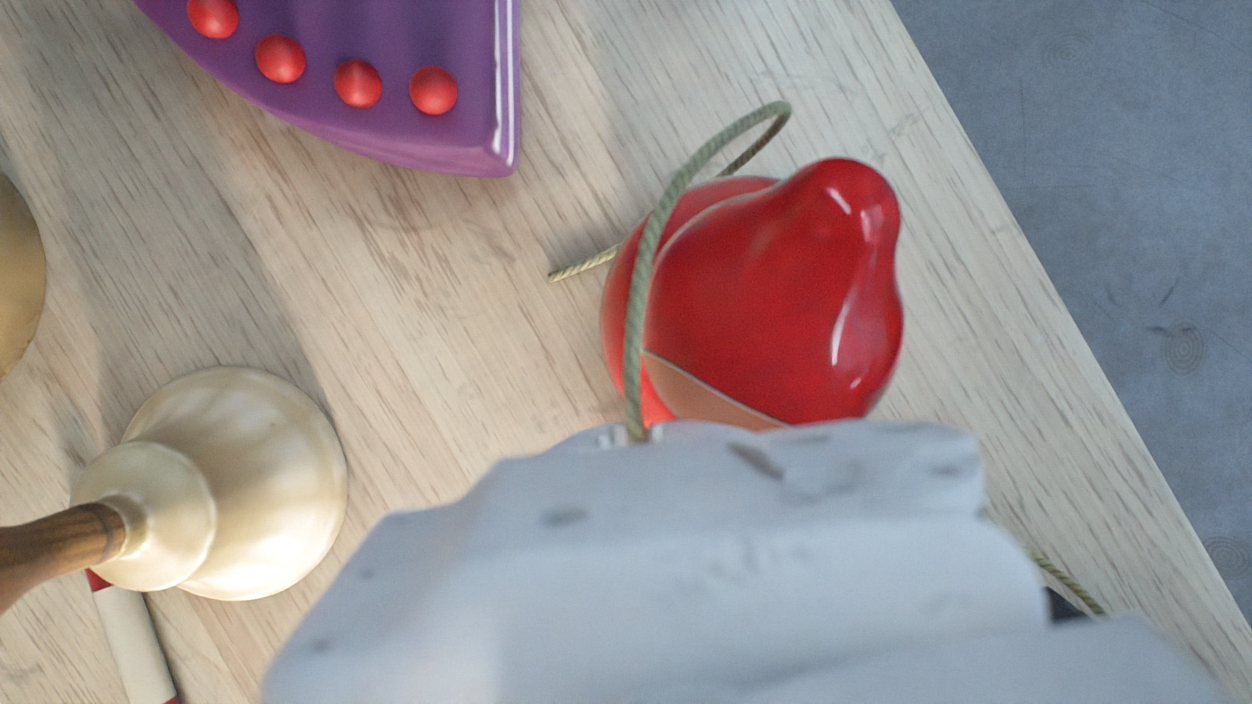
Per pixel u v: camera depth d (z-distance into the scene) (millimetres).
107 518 225
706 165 288
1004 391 287
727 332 158
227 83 244
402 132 242
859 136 285
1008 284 285
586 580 67
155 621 305
